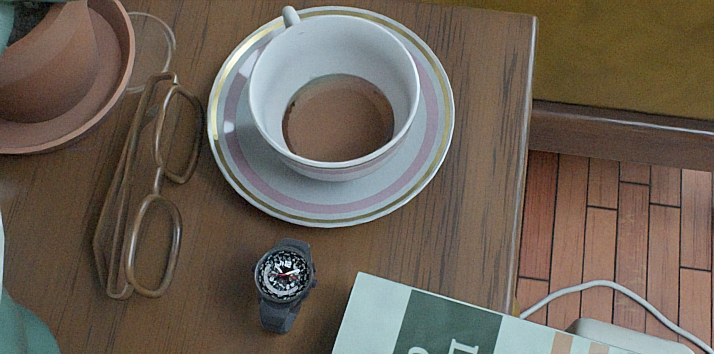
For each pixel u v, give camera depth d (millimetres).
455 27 515
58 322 453
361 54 467
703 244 1062
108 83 499
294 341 446
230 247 466
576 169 1103
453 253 462
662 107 773
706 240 1064
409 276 458
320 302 454
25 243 469
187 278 460
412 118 421
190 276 461
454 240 465
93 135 493
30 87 439
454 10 520
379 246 465
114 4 501
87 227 472
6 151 467
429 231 467
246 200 476
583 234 1070
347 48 466
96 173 484
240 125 480
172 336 449
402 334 411
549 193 1091
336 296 455
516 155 483
